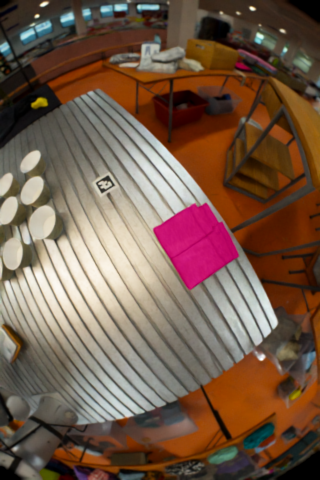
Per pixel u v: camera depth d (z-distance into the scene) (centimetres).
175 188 43.3
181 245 37.4
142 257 39.4
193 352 35.0
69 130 49.3
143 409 29.7
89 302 36.9
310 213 130.8
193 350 34.2
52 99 64.7
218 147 144.4
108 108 51.8
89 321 35.8
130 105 159.4
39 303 36.3
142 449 67.5
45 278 38.0
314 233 125.4
